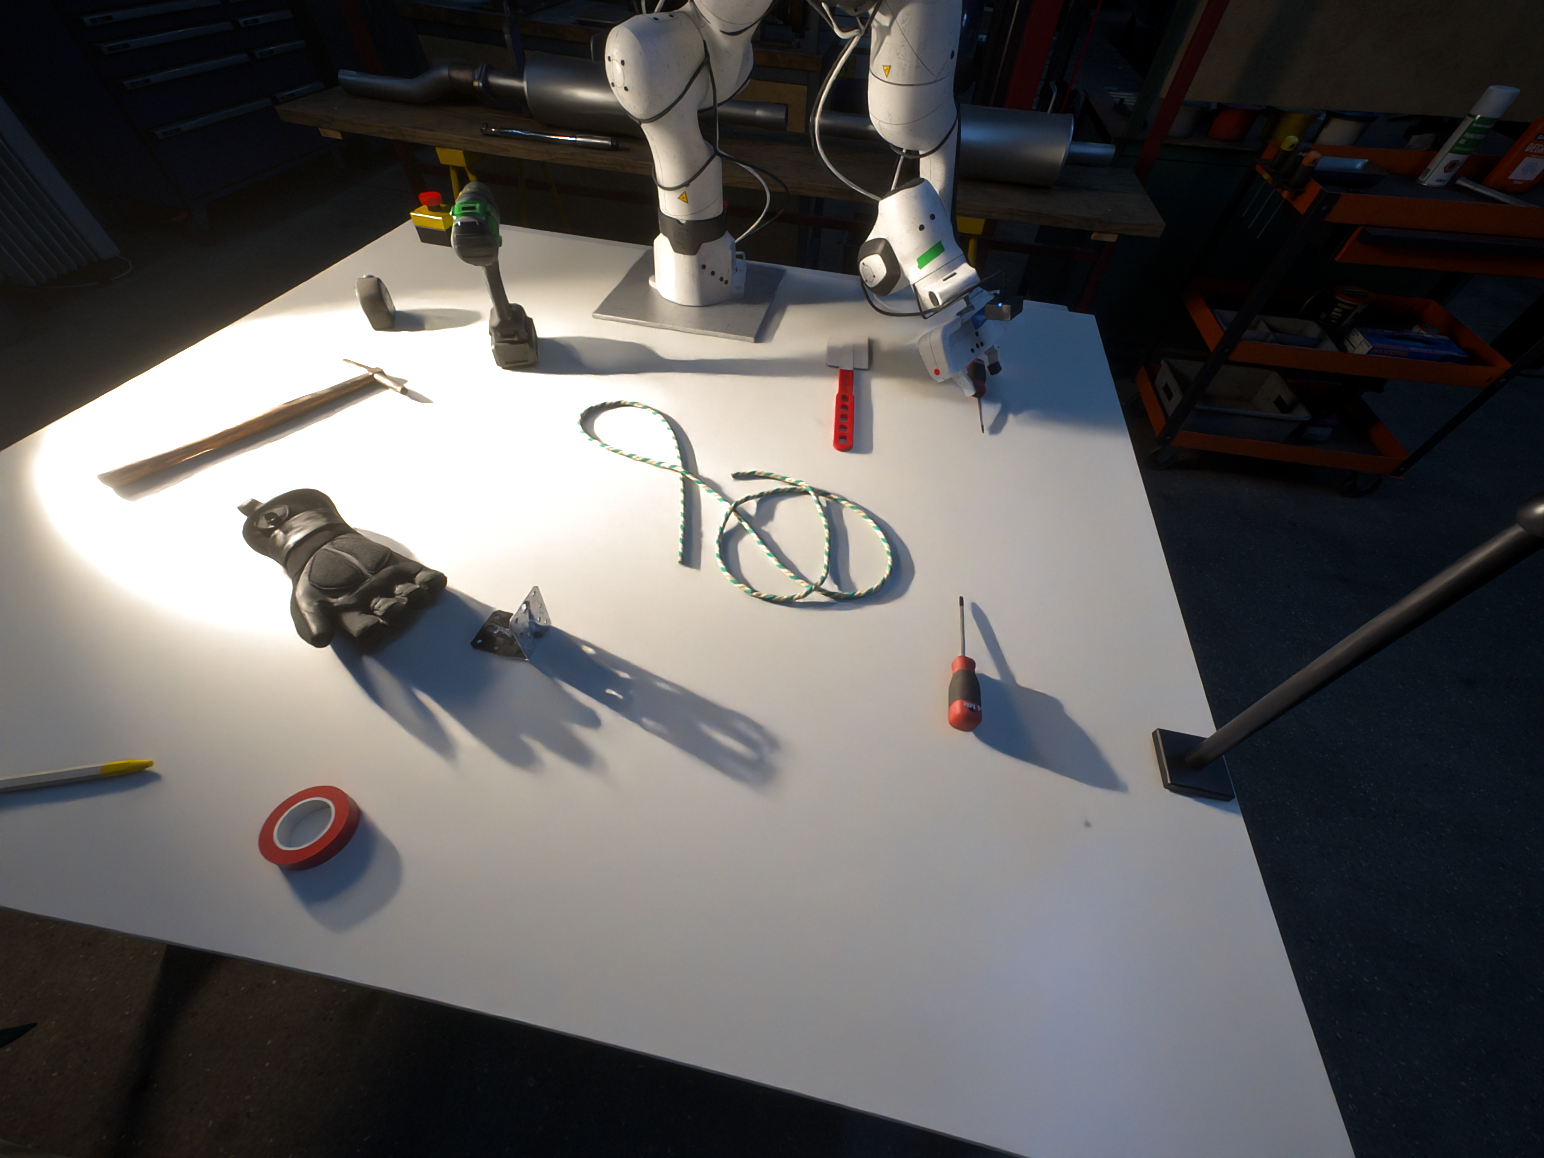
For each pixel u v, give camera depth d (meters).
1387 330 1.789
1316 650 1.665
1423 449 1.890
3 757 0.539
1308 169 1.513
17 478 0.753
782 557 0.742
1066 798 0.565
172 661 0.605
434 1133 0.953
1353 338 1.793
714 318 1.100
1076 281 2.284
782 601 0.694
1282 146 1.606
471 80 1.698
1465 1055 1.102
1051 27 2.004
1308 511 2.047
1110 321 2.371
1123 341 2.448
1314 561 1.891
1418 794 1.412
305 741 0.560
